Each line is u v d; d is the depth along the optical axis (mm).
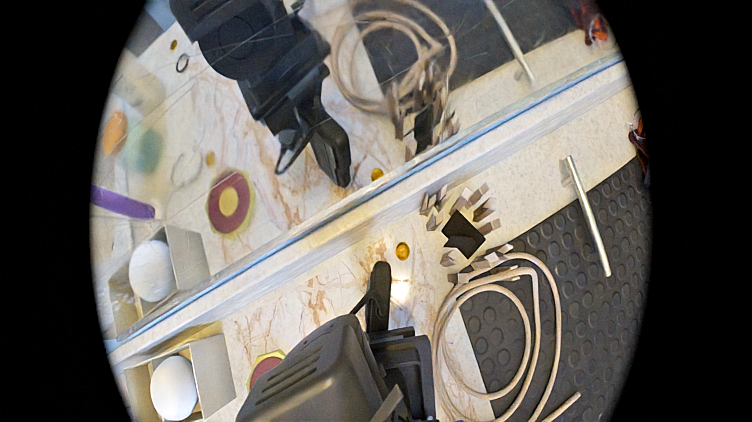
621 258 349
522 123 299
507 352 355
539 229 371
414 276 386
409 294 384
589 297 349
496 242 380
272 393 98
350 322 140
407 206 349
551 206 377
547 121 314
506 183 390
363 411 94
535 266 365
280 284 392
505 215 384
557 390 338
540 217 377
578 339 344
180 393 302
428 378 217
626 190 361
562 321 350
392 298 386
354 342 112
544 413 336
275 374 112
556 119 329
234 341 405
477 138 303
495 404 347
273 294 408
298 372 101
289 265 315
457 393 358
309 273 406
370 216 305
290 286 406
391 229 400
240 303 371
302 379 97
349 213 308
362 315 387
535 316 351
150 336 317
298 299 401
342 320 149
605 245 356
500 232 382
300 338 393
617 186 364
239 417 93
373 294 236
